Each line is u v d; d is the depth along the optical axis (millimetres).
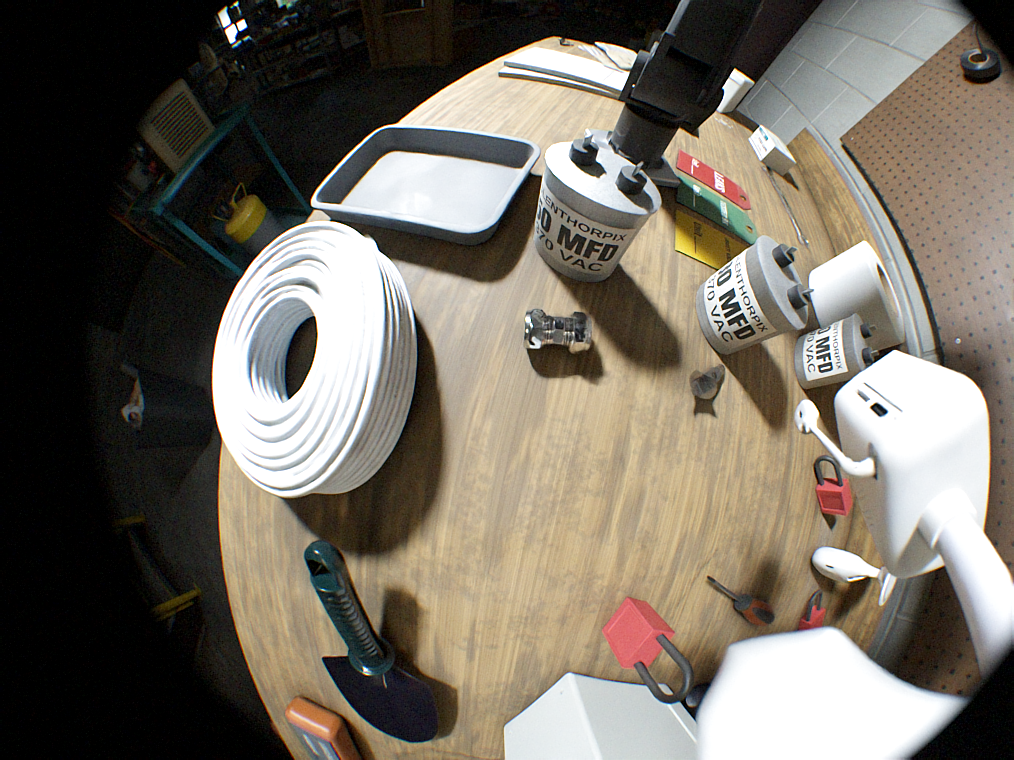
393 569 112
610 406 183
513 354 173
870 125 241
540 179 216
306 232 96
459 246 180
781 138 600
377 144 163
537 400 171
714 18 75
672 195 259
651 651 102
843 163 367
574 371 182
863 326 182
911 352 233
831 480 212
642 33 4114
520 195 206
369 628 70
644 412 188
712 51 100
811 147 434
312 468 76
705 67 120
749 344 190
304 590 75
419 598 111
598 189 123
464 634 110
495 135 182
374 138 155
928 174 148
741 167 345
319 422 82
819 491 217
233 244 477
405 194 173
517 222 198
